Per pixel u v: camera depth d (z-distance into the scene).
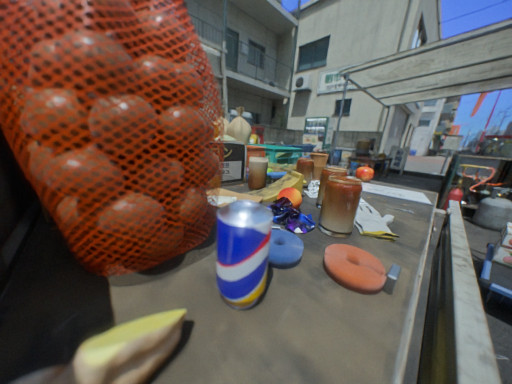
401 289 0.266
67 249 0.302
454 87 3.844
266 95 9.004
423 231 0.461
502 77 3.284
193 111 0.247
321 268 0.299
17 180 0.373
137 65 0.206
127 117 0.184
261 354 0.174
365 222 0.450
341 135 7.335
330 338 0.193
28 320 0.190
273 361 0.169
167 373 0.156
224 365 0.164
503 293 0.907
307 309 0.224
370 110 6.770
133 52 0.229
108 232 0.205
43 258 0.278
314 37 7.934
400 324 0.213
